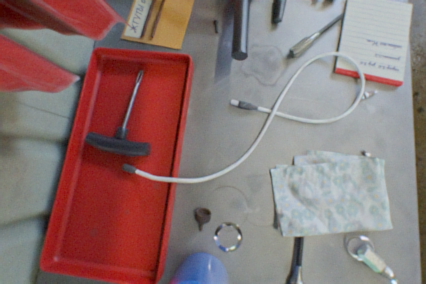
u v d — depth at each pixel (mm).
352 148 351
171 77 387
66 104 364
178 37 404
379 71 365
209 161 359
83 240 342
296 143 358
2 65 159
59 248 341
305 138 358
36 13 199
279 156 355
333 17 398
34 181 320
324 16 399
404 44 371
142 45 407
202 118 374
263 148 359
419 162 1150
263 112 371
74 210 351
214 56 395
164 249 316
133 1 425
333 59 382
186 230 341
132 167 350
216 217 342
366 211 322
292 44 392
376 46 373
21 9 195
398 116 357
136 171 348
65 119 366
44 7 178
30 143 321
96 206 351
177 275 268
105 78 394
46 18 206
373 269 308
